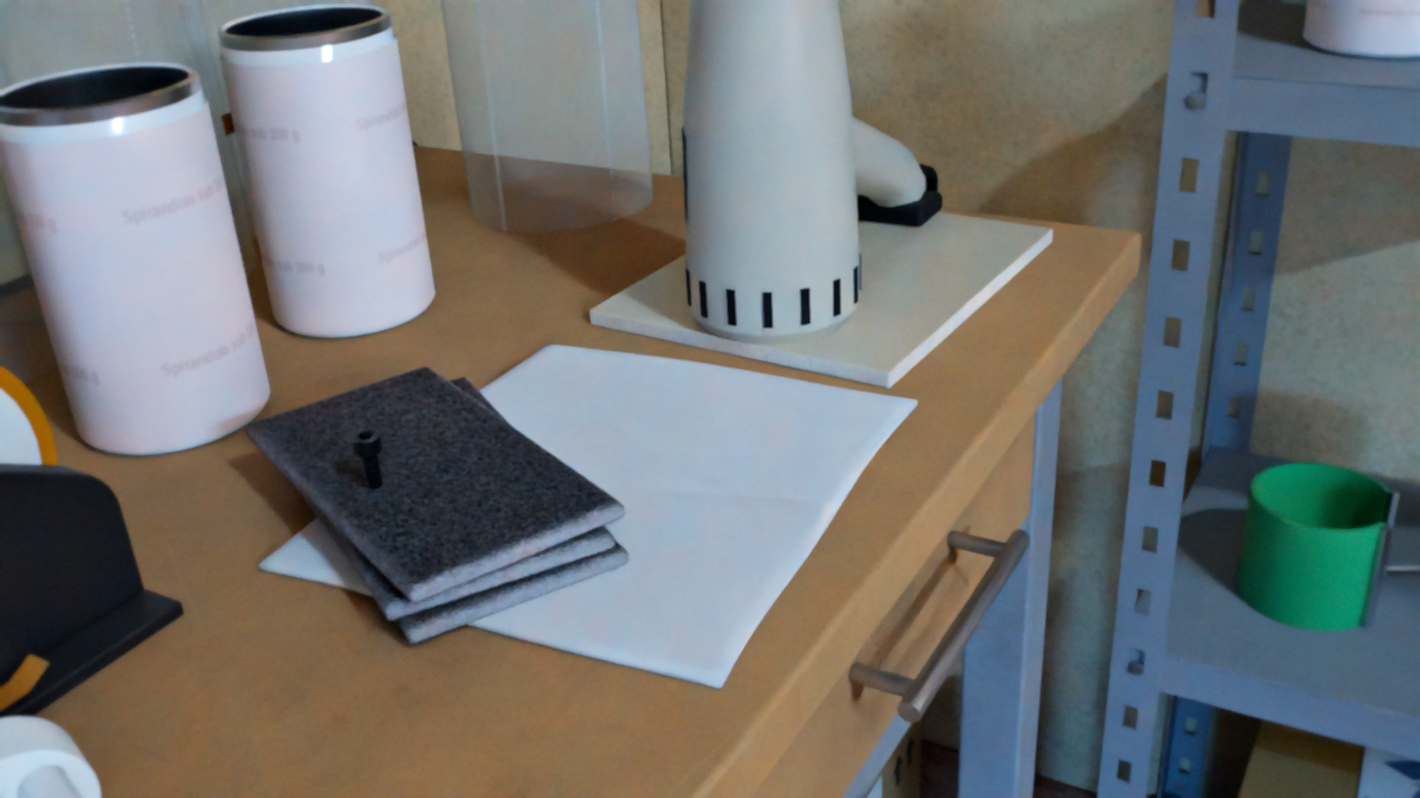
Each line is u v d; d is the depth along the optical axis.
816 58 0.560
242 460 0.553
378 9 0.646
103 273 0.521
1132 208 1.144
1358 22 0.761
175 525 0.509
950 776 1.499
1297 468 0.993
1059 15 1.107
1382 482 1.117
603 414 0.569
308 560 0.476
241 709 0.409
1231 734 1.309
